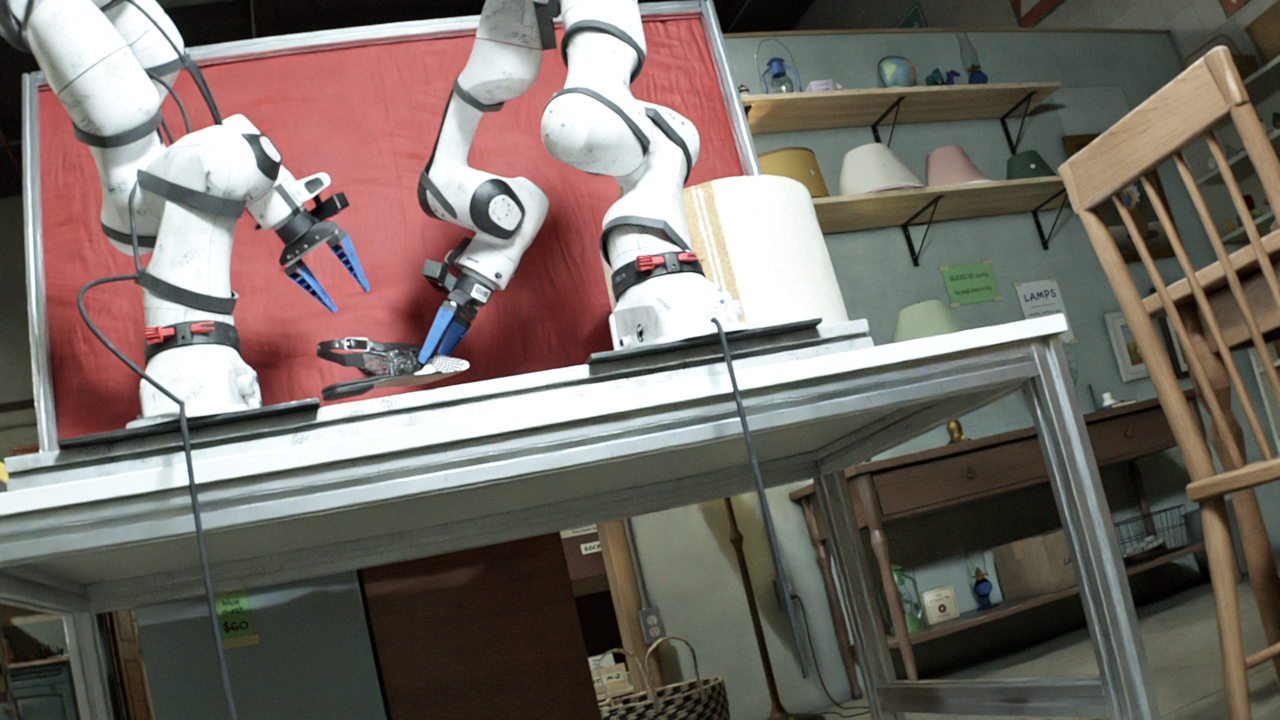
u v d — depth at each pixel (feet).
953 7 22.659
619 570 11.978
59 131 6.690
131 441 3.739
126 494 3.649
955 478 11.677
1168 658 8.843
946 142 14.952
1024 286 14.610
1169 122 4.242
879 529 11.233
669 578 12.121
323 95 7.215
